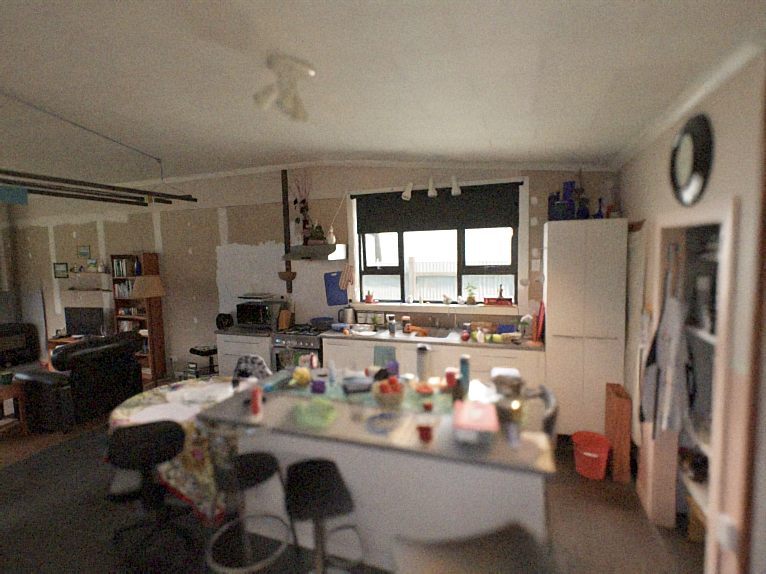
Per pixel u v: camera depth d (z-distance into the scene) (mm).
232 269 5151
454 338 3711
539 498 1843
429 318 3932
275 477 2375
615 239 3106
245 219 5010
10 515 2705
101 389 4226
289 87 1917
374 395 2226
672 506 2423
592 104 2153
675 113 2091
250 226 4992
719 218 1634
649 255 2582
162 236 5527
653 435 2377
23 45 1958
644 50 1547
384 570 2160
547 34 1491
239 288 5139
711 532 1686
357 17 1483
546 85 1955
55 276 6394
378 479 2131
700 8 1263
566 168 3674
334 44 1712
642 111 2195
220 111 2894
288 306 4757
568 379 3317
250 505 2463
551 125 2576
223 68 2082
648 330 2507
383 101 2385
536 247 3841
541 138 2898
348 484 2200
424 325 4295
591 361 3243
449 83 2030
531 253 3862
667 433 2398
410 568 1192
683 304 2261
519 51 1638
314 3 1415
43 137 3443
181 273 5464
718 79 1647
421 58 1776
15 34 1861
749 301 1446
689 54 1549
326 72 2021
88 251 6074
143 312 5763
